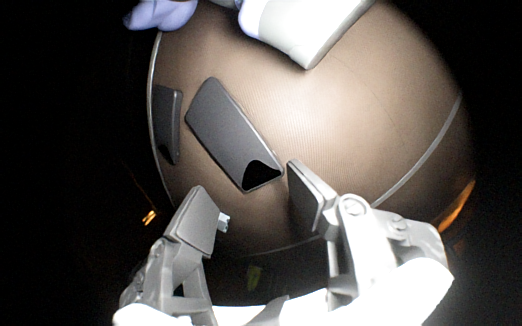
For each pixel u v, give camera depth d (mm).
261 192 150
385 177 86
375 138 70
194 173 167
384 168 81
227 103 76
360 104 60
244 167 112
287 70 62
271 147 103
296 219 170
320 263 347
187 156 147
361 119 67
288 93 74
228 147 102
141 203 6112
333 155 95
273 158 98
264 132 100
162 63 57
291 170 56
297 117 85
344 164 97
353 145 83
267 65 62
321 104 72
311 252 262
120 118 1199
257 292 6293
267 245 285
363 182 100
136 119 1072
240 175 120
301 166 51
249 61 61
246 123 84
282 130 95
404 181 75
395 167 74
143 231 4783
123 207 4329
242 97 84
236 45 52
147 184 3120
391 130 58
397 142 60
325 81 59
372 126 66
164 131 110
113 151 3514
